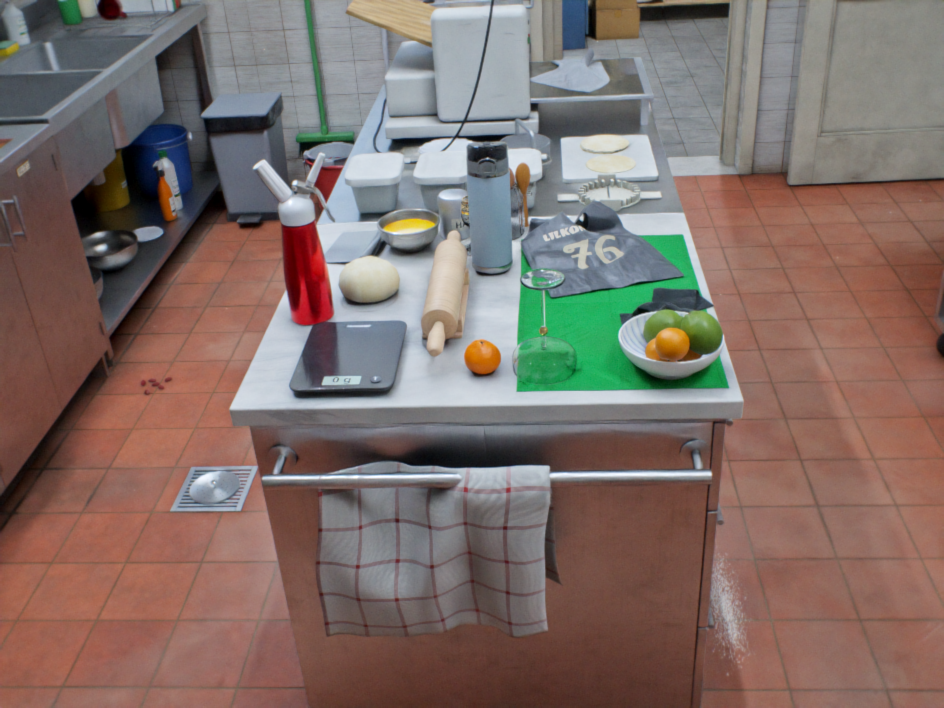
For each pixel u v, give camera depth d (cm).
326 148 445.6
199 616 239.0
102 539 265.3
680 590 173.8
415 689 190.4
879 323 340.1
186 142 442.8
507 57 247.2
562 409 153.0
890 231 402.4
